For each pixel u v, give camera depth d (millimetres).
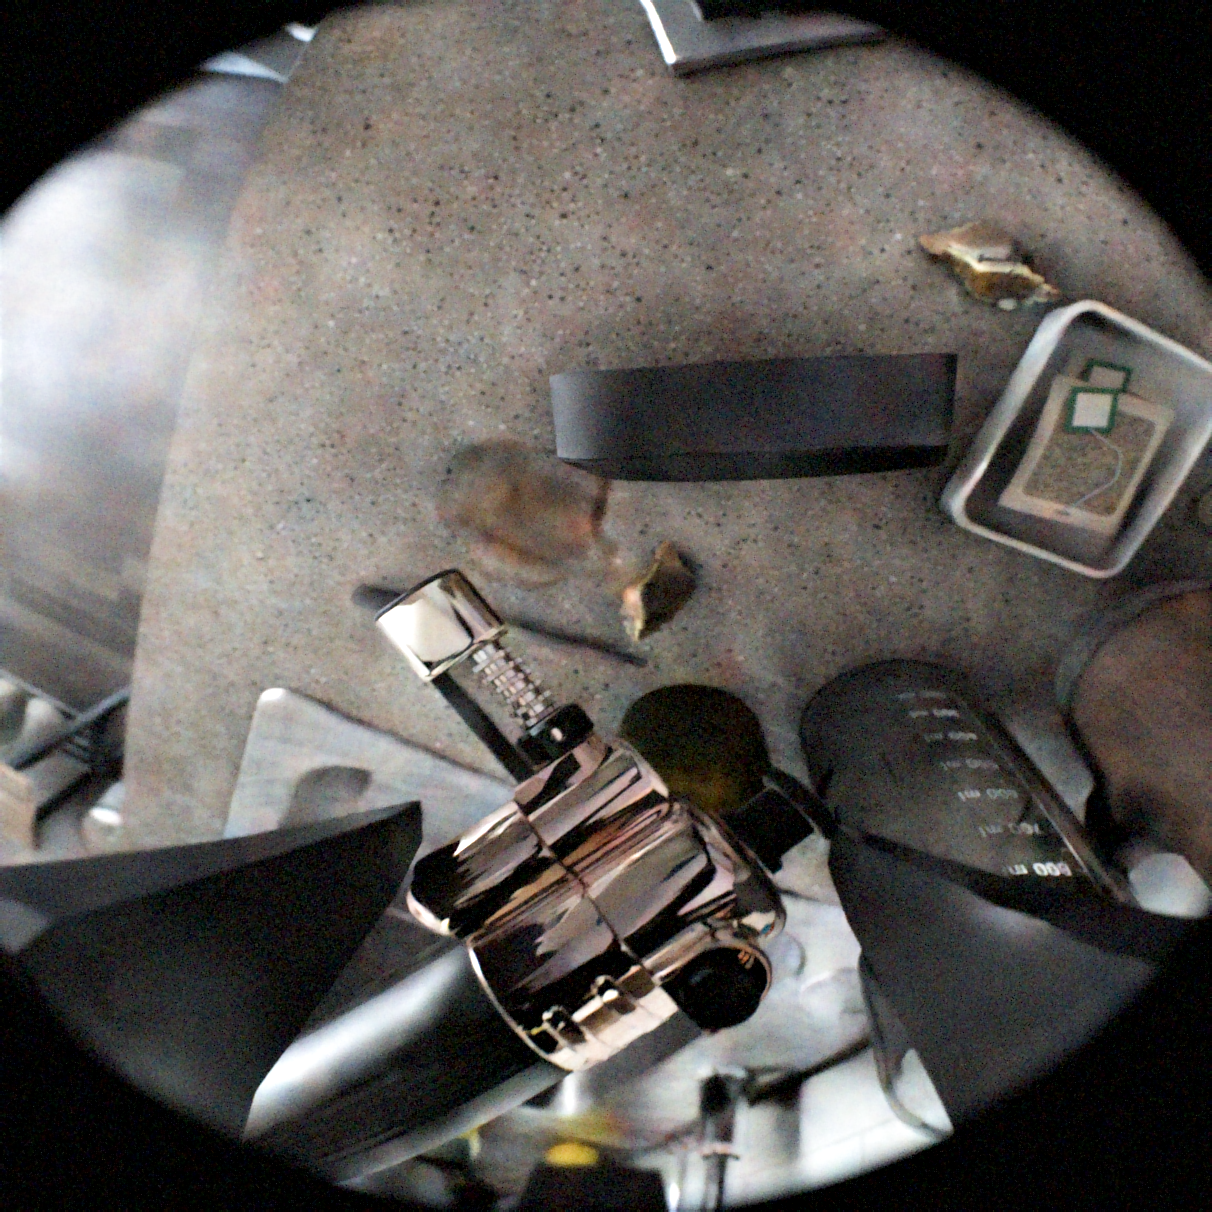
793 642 302
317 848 84
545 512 293
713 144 219
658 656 317
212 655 363
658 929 95
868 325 239
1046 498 237
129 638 1559
